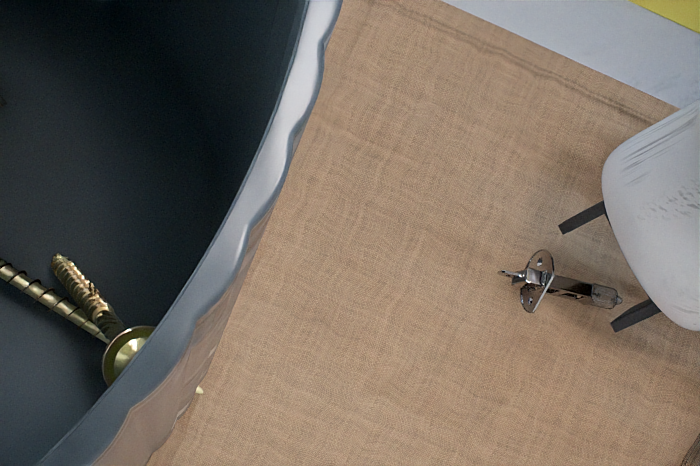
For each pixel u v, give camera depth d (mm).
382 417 478
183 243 466
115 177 480
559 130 510
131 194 478
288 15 227
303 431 475
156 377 165
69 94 483
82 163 482
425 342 487
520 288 493
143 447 293
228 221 170
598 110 514
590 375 490
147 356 166
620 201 441
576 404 487
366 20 511
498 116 509
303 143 498
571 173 507
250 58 315
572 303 496
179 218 468
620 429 487
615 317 496
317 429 475
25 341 466
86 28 473
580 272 499
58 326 468
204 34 385
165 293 466
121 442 186
